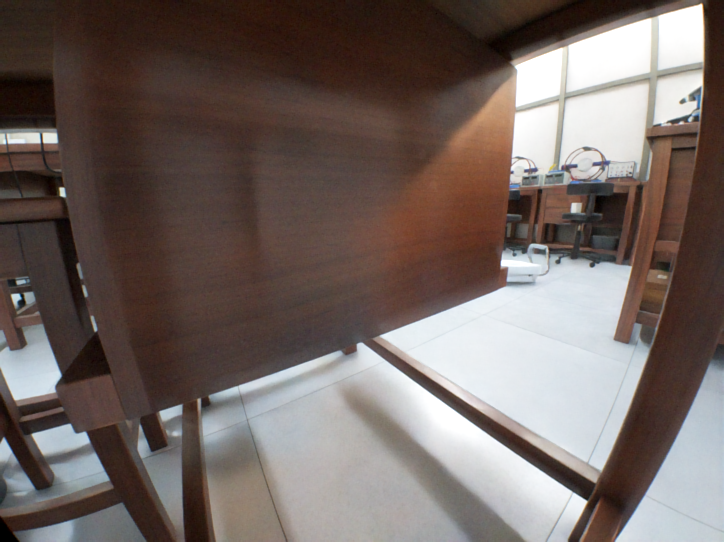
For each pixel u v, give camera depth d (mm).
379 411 670
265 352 203
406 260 281
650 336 991
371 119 221
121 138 128
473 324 1190
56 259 227
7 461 397
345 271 235
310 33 176
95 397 139
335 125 203
